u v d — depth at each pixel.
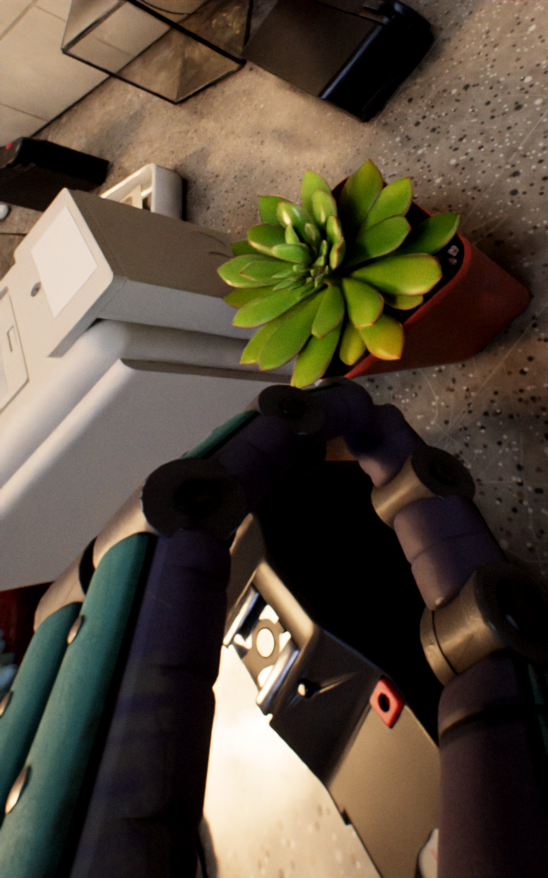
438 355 0.183
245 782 0.205
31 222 0.547
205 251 0.237
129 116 0.488
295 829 0.190
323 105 0.315
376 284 0.153
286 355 0.159
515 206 0.213
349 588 0.141
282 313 0.167
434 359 0.184
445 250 0.157
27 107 0.590
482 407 0.193
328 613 0.134
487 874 0.061
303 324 0.163
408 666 0.126
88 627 0.055
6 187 0.482
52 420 0.188
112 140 0.494
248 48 0.324
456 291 0.154
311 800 0.189
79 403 0.187
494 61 0.246
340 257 0.143
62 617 0.067
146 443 0.205
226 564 0.063
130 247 0.203
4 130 0.626
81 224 0.206
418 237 0.156
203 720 0.051
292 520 0.160
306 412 0.086
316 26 0.286
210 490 0.067
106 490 0.212
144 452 0.208
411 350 0.168
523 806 0.064
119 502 0.220
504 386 0.190
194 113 0.413
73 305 0.186
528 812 0.064
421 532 0.091
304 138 0.316
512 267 0.204
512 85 0.235
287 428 0.082
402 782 0.116
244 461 0.073
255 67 0.379
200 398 0.203
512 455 0.181
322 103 0.316
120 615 0.055
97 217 0.214
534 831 0.063
